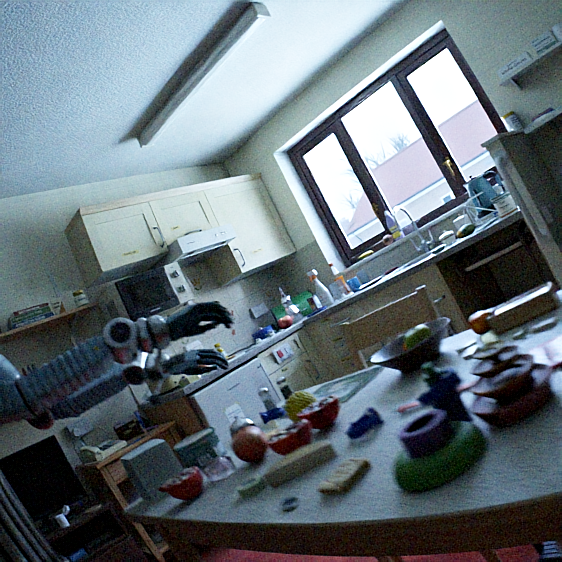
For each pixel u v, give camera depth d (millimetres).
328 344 3057
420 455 556
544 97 2770
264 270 3883
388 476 615
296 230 3824
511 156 2306
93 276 2550
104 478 1829
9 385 616
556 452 461
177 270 2816
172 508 841
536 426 545
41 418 944
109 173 3039
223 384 2417
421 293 1612
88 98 2141
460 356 1034
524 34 2770
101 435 2242
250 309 3550
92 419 2253
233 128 3562
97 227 2586
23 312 2085
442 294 2608
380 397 1036
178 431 2351
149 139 2772
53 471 1729
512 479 455
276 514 636
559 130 2744
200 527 720
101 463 1844
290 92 3513
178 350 2929
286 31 2661
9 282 2242
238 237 3442
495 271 3067
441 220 3184
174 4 1908
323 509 593
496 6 2825
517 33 2790
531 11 2728
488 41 2884
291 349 2956
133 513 892
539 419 559
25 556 620
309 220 3780
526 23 2754
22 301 2259
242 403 2442
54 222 2651
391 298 2780
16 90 1731
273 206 3877
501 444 548
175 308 2781
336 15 2786
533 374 646
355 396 1150
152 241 2855
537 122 2619
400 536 560
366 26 3133
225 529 675
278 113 3753
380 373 1262
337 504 592
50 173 2542
